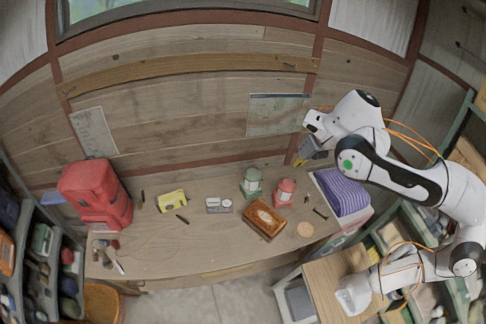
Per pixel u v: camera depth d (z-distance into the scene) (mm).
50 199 701
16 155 461
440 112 882
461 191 189
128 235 793
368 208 1216
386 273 396
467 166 507
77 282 878
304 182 1216
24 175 566
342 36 752
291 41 728
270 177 1221
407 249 448
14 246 293
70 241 1193
